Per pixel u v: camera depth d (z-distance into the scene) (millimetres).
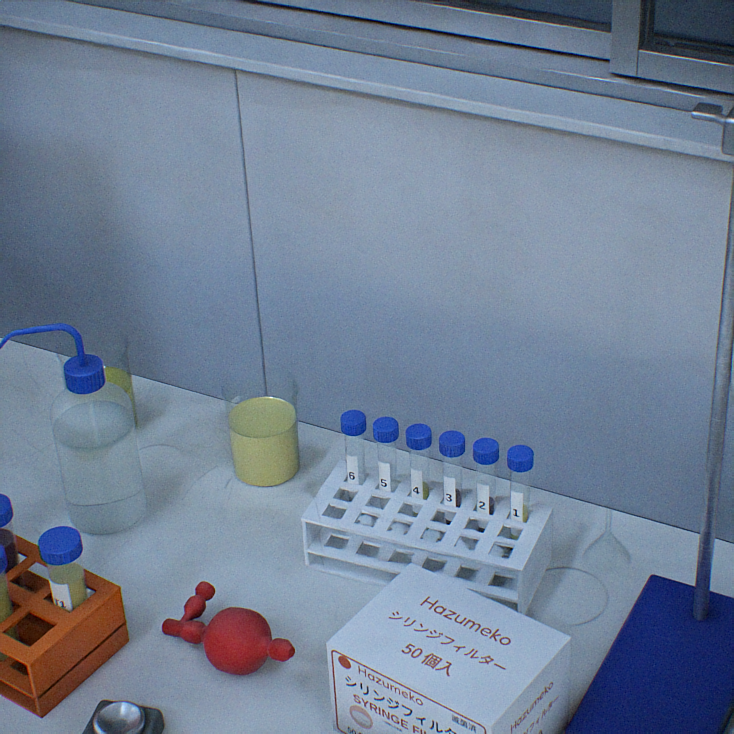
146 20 2102
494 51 1936
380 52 1983
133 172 2207
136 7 2119
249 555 1535
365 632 1307
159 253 2265
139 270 2301
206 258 2229
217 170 2136
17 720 1379
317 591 1492
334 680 1319
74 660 1392
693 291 1898
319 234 2113
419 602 1333
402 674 1269
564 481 2143
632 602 1463
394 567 1478
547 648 1285
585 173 1881
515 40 1939
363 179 2033
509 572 1466
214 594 1464
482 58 1922
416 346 2138
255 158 2095
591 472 2114
